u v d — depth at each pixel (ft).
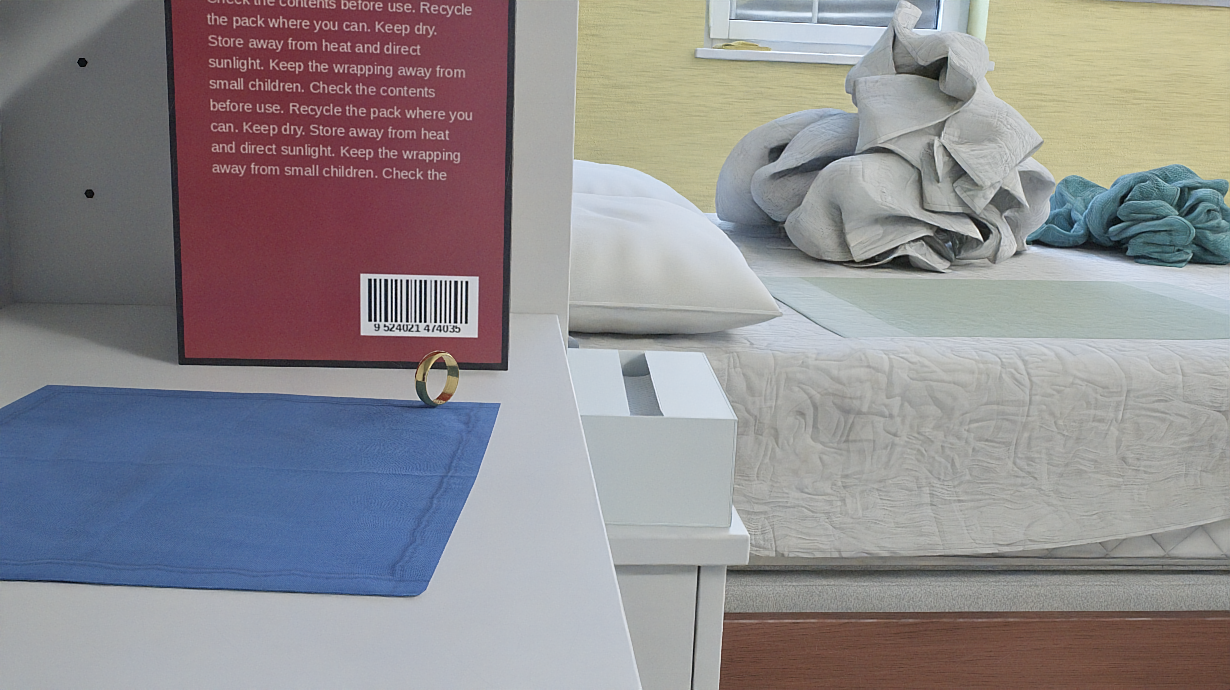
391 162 1.555
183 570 0.933
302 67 1.518
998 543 4.533
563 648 0.837
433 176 1.564
